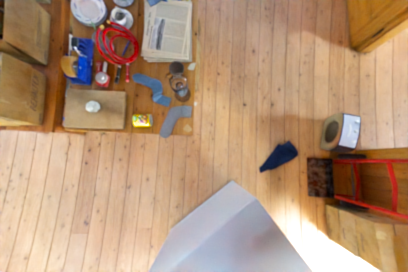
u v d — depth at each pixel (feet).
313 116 6.901
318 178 6.652
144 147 6.761
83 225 6.490
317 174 6.666
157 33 4.446
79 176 6.653
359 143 6.801
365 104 6.942
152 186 6.619
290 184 6.642
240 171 6.683
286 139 6.806
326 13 7.289
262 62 7.106
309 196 6.603
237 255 3.284
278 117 6.890
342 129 5.894
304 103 6.945
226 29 7.235
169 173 6.667
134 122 4.089
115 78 4.369
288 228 6.492
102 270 6.353
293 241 6.452
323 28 7.234
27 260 6.396
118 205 6.553
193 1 4.628
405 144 6.801
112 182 6.632
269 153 6.753
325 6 7.316
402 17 5.747
